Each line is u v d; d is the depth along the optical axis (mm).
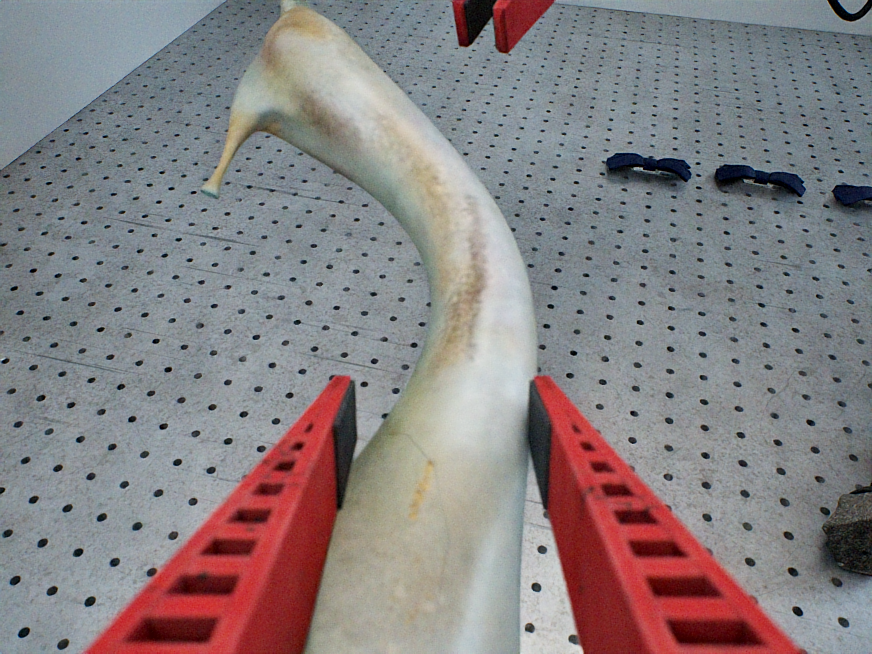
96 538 436
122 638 75
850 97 888
